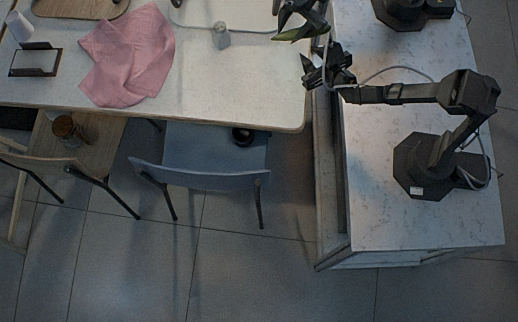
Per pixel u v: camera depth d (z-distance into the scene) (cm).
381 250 118.2
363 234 119.5
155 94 133.8
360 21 140.0
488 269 190.7
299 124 131.2
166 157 158.7
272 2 143.0
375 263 178.7
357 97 105.3
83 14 142.2
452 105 86.9
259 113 132.2
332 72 108.9
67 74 136.5
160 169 123.3
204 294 188.3
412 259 177.9
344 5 141.9
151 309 186.1
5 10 145.3
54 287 188.1
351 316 185.4
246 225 197.3
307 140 209.3
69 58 138.3
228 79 135.6
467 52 137.2
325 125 195.5
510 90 218.8
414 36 138.6
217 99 133.6
